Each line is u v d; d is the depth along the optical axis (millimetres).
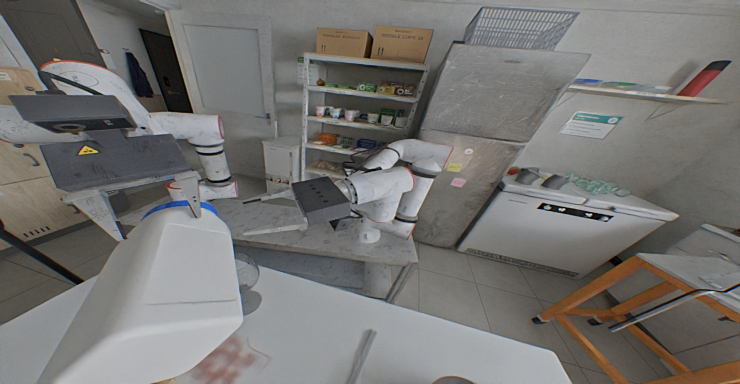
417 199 788
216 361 404
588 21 1283
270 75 1824
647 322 1156
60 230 1351
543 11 963
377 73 1728
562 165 1756
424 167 735
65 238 1355
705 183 1435
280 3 1631
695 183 1482
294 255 1194
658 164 1587
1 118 299
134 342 141
